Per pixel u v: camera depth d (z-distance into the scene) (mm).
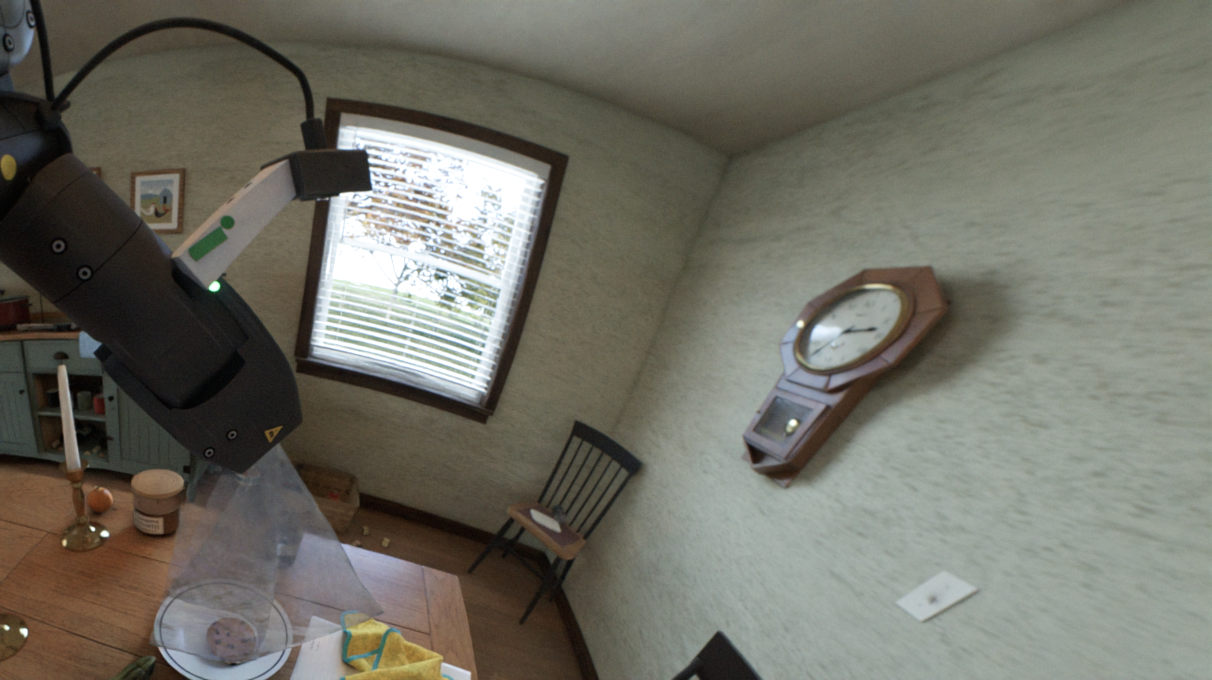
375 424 1965
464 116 778
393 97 827
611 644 1276
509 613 1719
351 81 828
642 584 1132
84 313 164
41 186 110
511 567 2003
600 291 1013
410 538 2114
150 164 1333
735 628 623
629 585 1218
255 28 695
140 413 1901
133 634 569
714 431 728
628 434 1263
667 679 893
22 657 525
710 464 761
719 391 680
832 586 329
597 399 1340
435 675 489
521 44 439
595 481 1549
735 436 635
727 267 527
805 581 401
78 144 1288
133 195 1459
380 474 2145
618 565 1314
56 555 684
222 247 146
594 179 709
